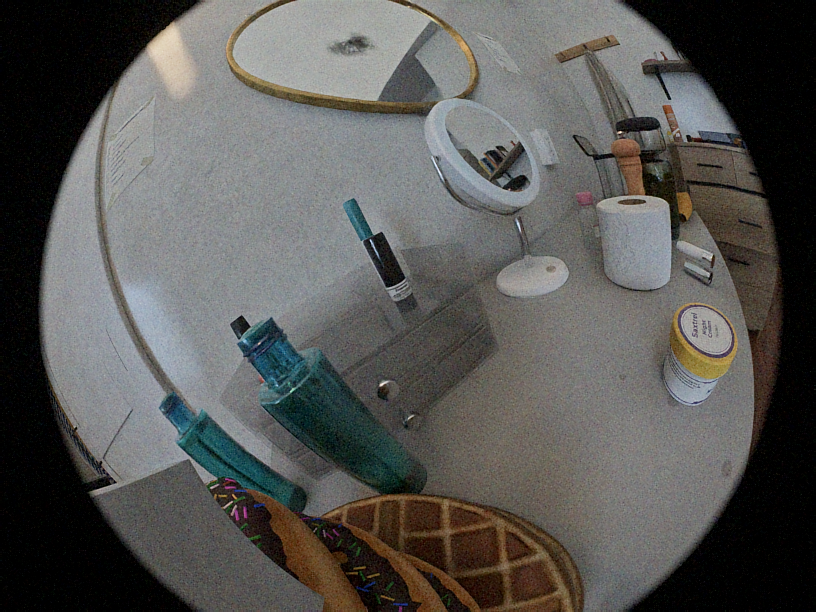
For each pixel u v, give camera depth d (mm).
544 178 478
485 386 190
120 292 118
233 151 186
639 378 101
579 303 214
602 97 511
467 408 178
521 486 96
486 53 315
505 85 365
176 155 131
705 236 108
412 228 337
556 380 154
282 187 238
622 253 168
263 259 248
